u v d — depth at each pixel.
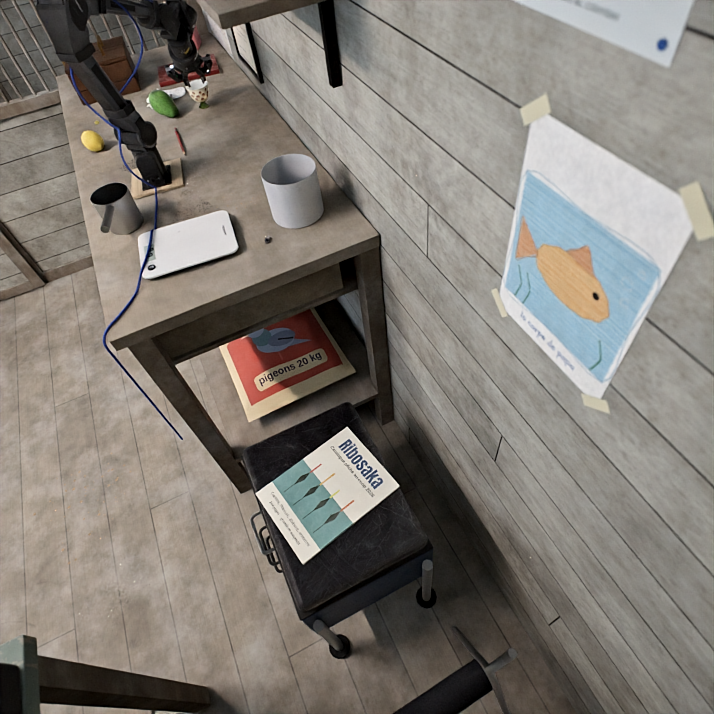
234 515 1.631
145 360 1.074
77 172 1.404
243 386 1.567
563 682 1.225
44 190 2.178
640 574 0.691
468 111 0.616
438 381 1.157
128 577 1.543
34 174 2.117
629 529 0.670
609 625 0.850
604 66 0.415
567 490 0.788
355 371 1.613
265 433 1.558
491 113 0.577
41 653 1.435
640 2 0.365
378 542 1.089
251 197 1.241
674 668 0.711
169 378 1.144
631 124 0.414
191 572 1.533
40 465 1.823
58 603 1.516
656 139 0.399
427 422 1.394
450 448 1.291
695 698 0.692
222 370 1.731
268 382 1.550
